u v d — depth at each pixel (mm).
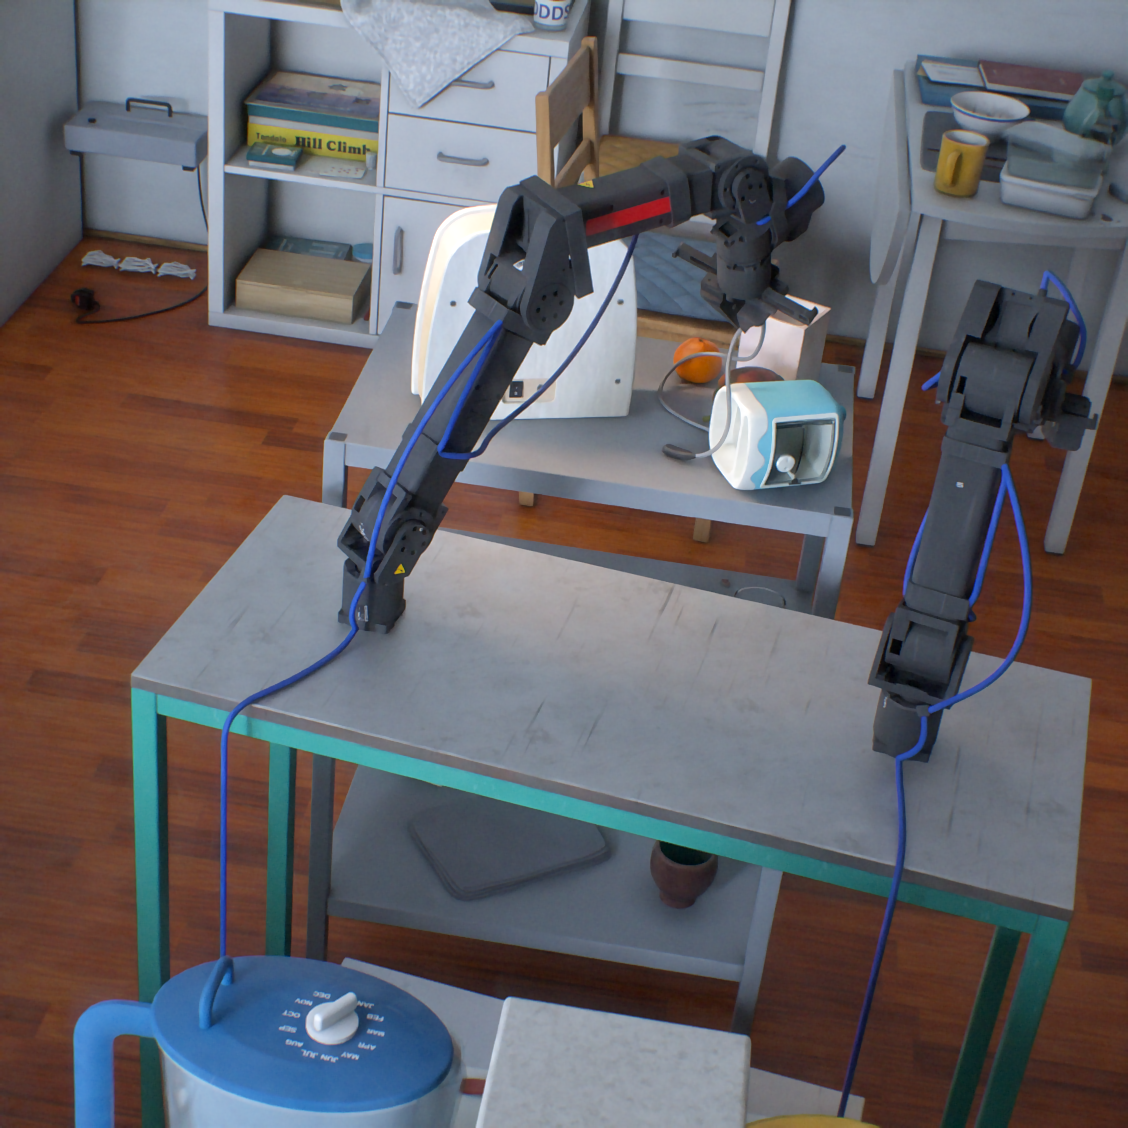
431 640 1944
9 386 4081
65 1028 2582
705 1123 911
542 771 1782
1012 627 3660
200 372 4219
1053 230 3382
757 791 1788
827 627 2035
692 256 2116
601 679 1915
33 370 4152
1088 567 3878
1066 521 3862
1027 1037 1773
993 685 1974
